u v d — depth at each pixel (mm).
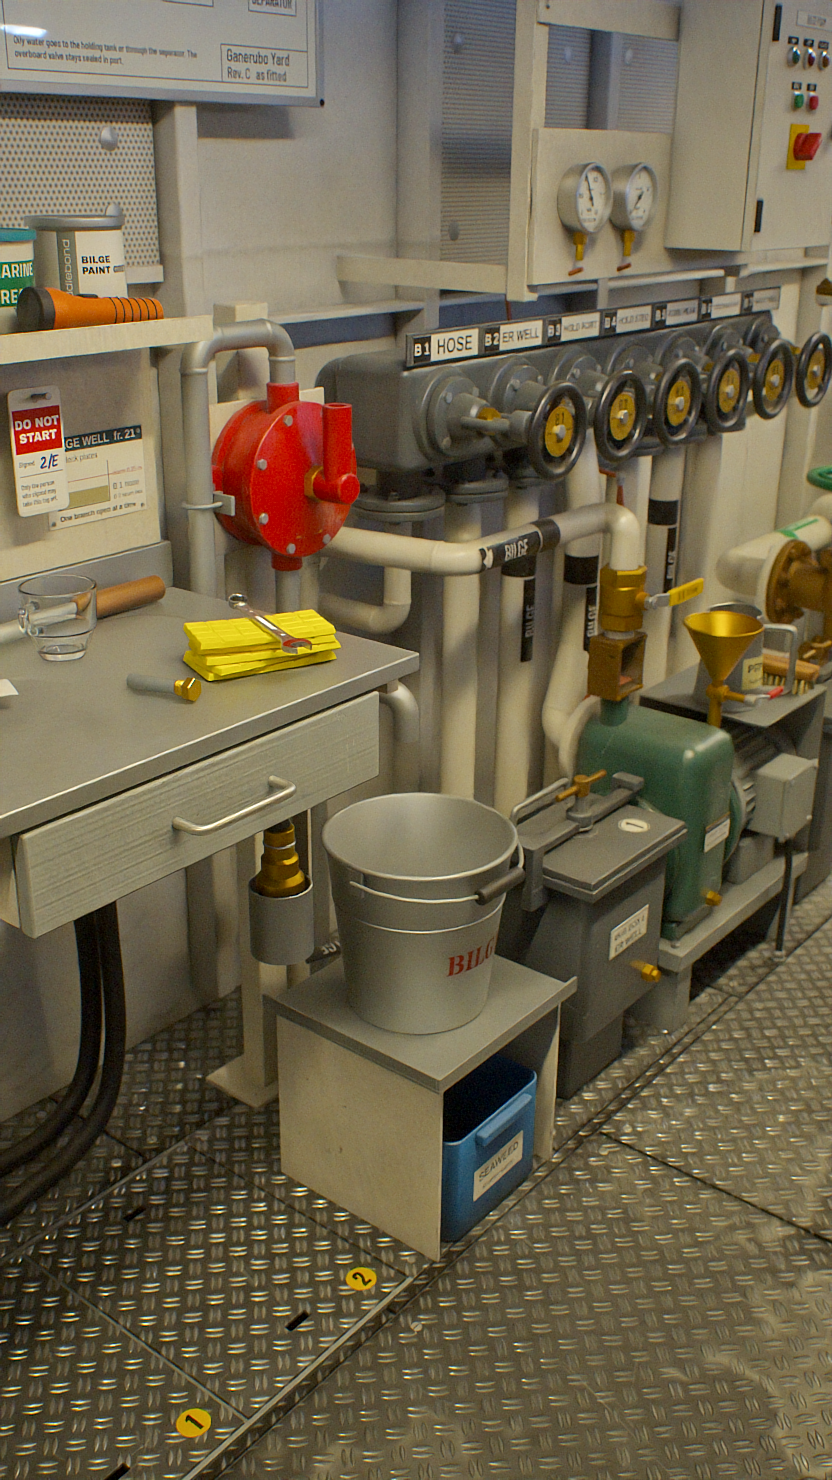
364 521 2541
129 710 1425
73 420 1656
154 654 1587
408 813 2032
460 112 2426
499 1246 1968
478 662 2938
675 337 2484
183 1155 2142
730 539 3720
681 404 2166
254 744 1419
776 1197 2067
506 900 2177
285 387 1835
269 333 1790
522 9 1980
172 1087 2297
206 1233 1987
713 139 2250
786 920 2759
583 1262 1941
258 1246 1964
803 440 3791
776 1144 2178
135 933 2344
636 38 2777
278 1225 2003
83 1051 2164
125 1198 2052
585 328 2273
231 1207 2037
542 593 3066
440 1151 1869
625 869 2111
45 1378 1748
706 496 2892
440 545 2021
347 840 1987
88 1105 2251
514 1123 2022
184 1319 1839
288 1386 1740
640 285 3068
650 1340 1813
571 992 2020
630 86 2802
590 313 2276
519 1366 1772
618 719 2367
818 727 2639
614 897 2132
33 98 1787
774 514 3896
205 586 1816
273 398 1843
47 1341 1803
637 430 2091
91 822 1273
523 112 2025
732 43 2188
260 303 1859
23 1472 1623
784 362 2433
